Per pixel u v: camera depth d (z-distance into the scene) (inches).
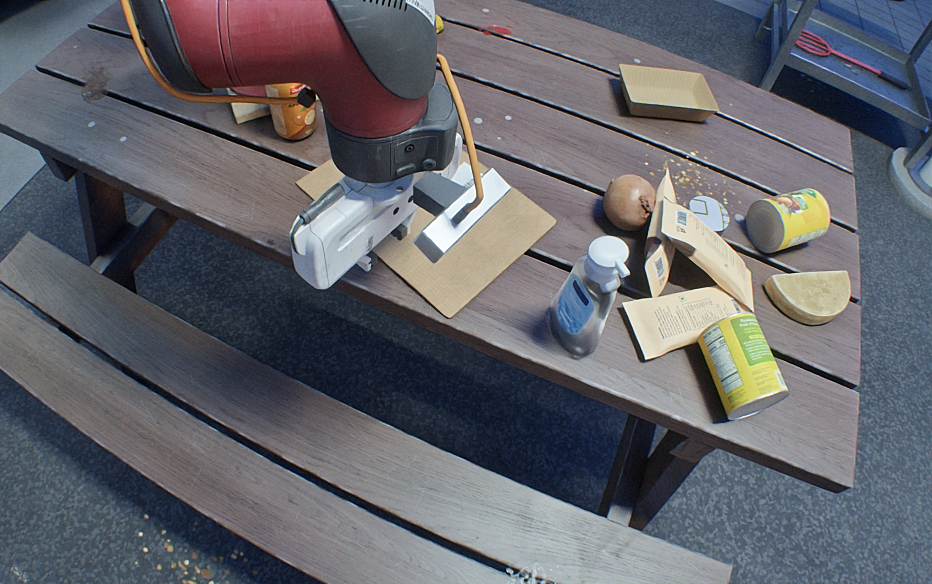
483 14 40.50
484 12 40.67
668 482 31.88
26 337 35.44
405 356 55.87
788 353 26.47
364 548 30.55
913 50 82.02
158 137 31.44
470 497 32.69
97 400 33.63
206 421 50.37
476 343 26.34
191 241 61.37
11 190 63.65
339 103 15.23
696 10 98.86
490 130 33.34
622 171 32.36
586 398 54.75
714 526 48.20
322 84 14.63
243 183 29.83
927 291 65.82
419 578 29.87
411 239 28.28
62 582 40.42
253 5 12.61
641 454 36.17
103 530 43.56
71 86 33.86
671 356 25.96
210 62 13.21
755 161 34.10
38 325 36.07
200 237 61.76
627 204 27.88
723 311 26.40
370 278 27.12
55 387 33.72
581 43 39.39
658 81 36.58
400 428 51.81
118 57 35.73
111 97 34.20
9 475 44.76
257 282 59.14
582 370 25.28
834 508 49.28
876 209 73.53
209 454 32.65
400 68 14.28
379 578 29.69
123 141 31.13
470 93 35.12
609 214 28.85
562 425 53.07
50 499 44.25
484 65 36.88
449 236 17.04
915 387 57.45
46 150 31.39
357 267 27.40
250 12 12.63
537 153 32.58
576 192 31.14
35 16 86.73
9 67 78.06
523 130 33.57
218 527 45.19
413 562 30.35
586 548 31.37
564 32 40.01
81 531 43.17
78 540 42.69
